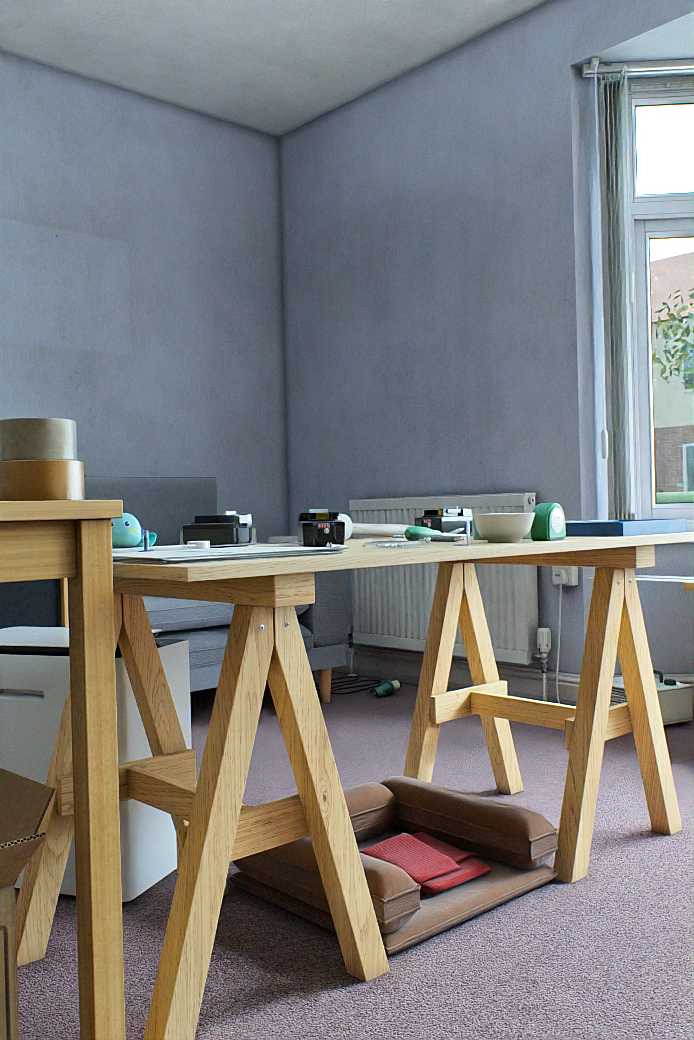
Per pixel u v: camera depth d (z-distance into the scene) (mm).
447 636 2161
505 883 1683
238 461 4238
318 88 3916
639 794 2285
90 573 1110
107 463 3807
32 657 1757
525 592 3306
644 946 1499
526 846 1718
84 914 1118
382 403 3943
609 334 3208
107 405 3811
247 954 1507
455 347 3640
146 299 3936
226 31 3436
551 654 3342
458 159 3607
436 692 2134
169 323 4009
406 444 3845
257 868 1701
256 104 4054
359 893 1399
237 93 3943
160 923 1630
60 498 1097
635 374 3343
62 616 2949
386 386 3923
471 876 1691
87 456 3749
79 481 1124
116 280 3845
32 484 1083
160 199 3988
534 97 3341
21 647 1767
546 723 2027
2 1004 1155
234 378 4230
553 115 3284
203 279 4126
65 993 1398
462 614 2236
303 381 4320
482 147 3519
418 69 3749
